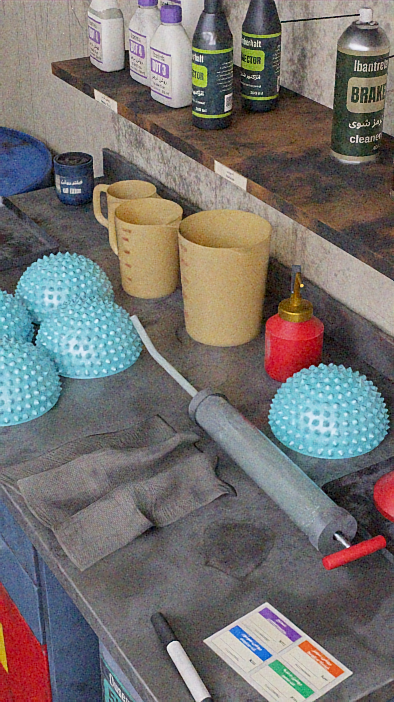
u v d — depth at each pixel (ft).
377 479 4.476
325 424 4.567
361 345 5.281
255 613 3.825
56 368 5.182
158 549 4.123
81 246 6.419
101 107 7.377
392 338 5.099
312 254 5.637
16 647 5.324
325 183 4.345
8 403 4.793
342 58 4.325
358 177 4.400
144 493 4.238
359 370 5.225
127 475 4.469
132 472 4.477
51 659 4.846
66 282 5.572
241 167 4.495
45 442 4.719
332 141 4.538
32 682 5.230
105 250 6.371
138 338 5.329
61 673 4.897
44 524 4.201
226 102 4.820
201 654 3.668
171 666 3.622
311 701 3.488
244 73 5.025
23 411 4.827
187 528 4.227
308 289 5.555
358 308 5.412
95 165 7.724
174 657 3.594
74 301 5.314
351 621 3.799
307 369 4.774
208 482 4.413
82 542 4.122
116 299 5.849
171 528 4.227
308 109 5.134
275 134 4.838
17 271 6.138
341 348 5.403
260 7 4.861
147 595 3.910
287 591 3.927
